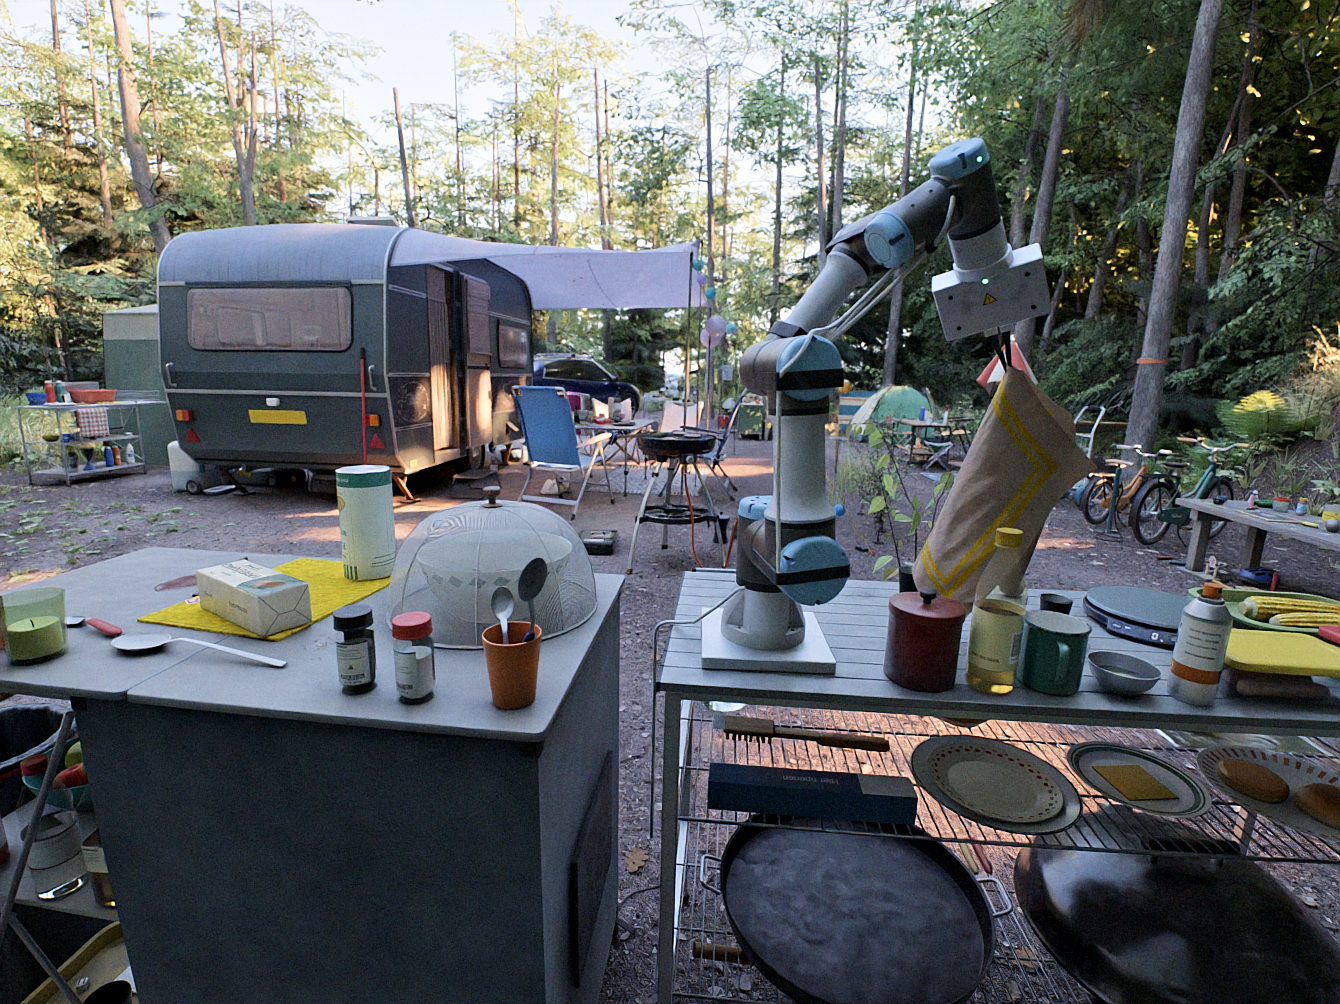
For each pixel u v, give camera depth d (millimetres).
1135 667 830
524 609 944
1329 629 857
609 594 1078
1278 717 743
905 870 1208
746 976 1224
